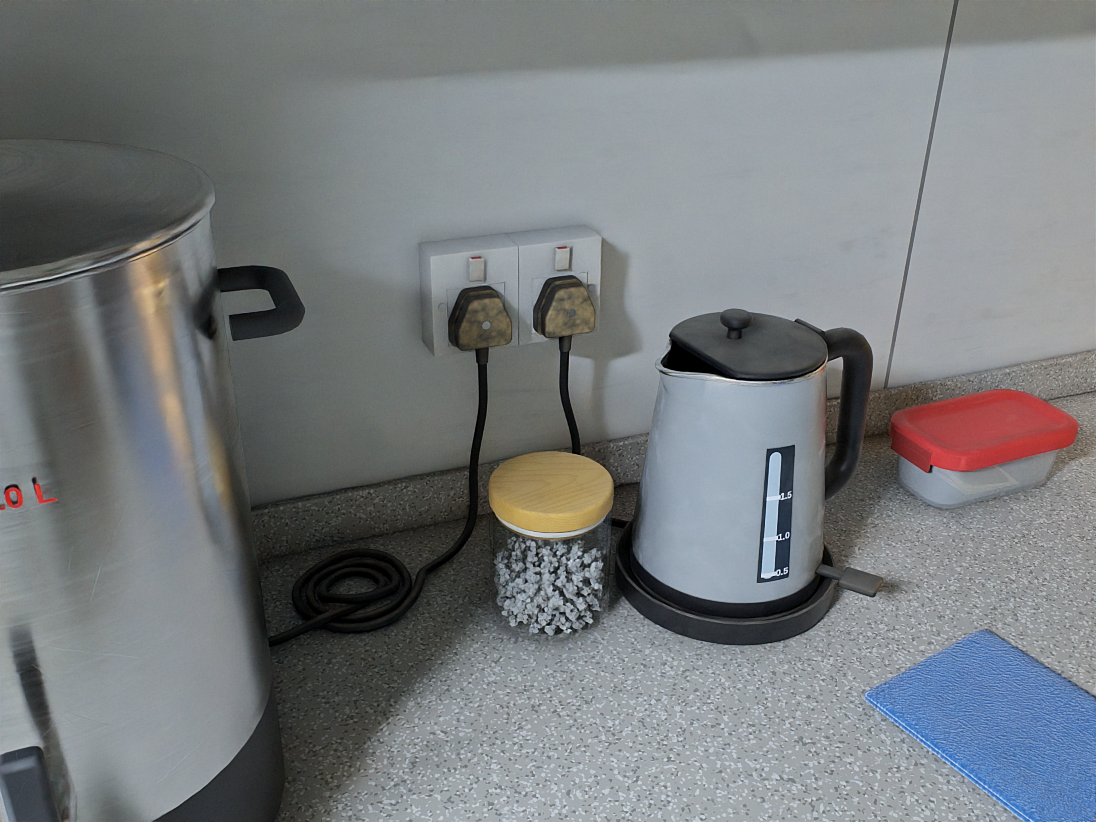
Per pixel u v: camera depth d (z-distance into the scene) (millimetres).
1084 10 999
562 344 882
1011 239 1091
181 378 491
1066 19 996
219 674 563
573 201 887
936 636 835
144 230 453
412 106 803
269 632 828
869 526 971
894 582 896
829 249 1010
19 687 483
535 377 948
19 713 489
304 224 811
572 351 951
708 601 818
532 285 866
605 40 837
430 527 960
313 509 908
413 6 772
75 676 494
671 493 806
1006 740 730
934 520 981
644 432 1022
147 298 461
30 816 456
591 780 699
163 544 503
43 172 481
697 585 816
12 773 443
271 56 751
